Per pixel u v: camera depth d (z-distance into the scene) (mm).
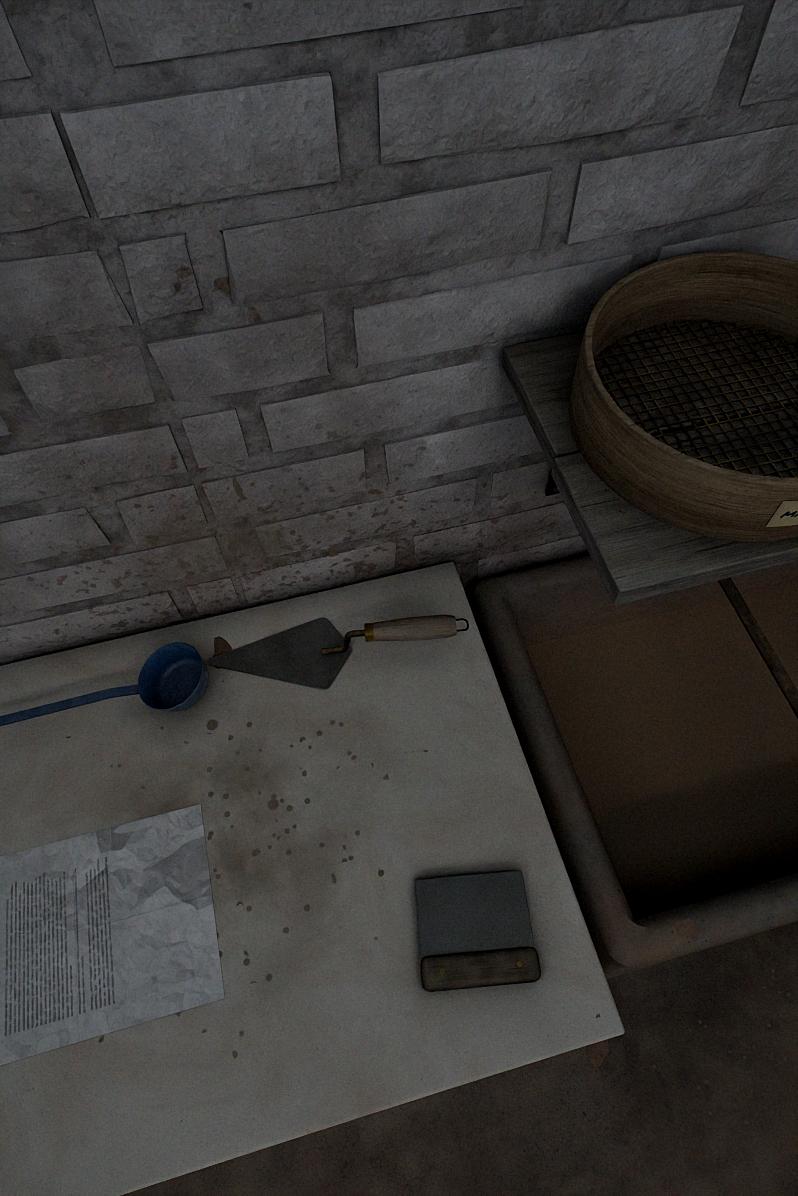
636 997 1445
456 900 824
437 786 901
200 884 848
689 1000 1441
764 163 661
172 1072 758
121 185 540
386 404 785
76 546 843
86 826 885
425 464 879
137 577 919
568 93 567
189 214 572
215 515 863
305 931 822
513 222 644
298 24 487
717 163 649
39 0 447
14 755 931
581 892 907
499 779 904
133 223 567
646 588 611
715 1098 1362
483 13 511
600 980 792
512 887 829
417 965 802
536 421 710
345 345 712
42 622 946
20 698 970
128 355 658
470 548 1059
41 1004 790
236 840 873
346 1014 780
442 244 644
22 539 813
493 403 825
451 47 523
